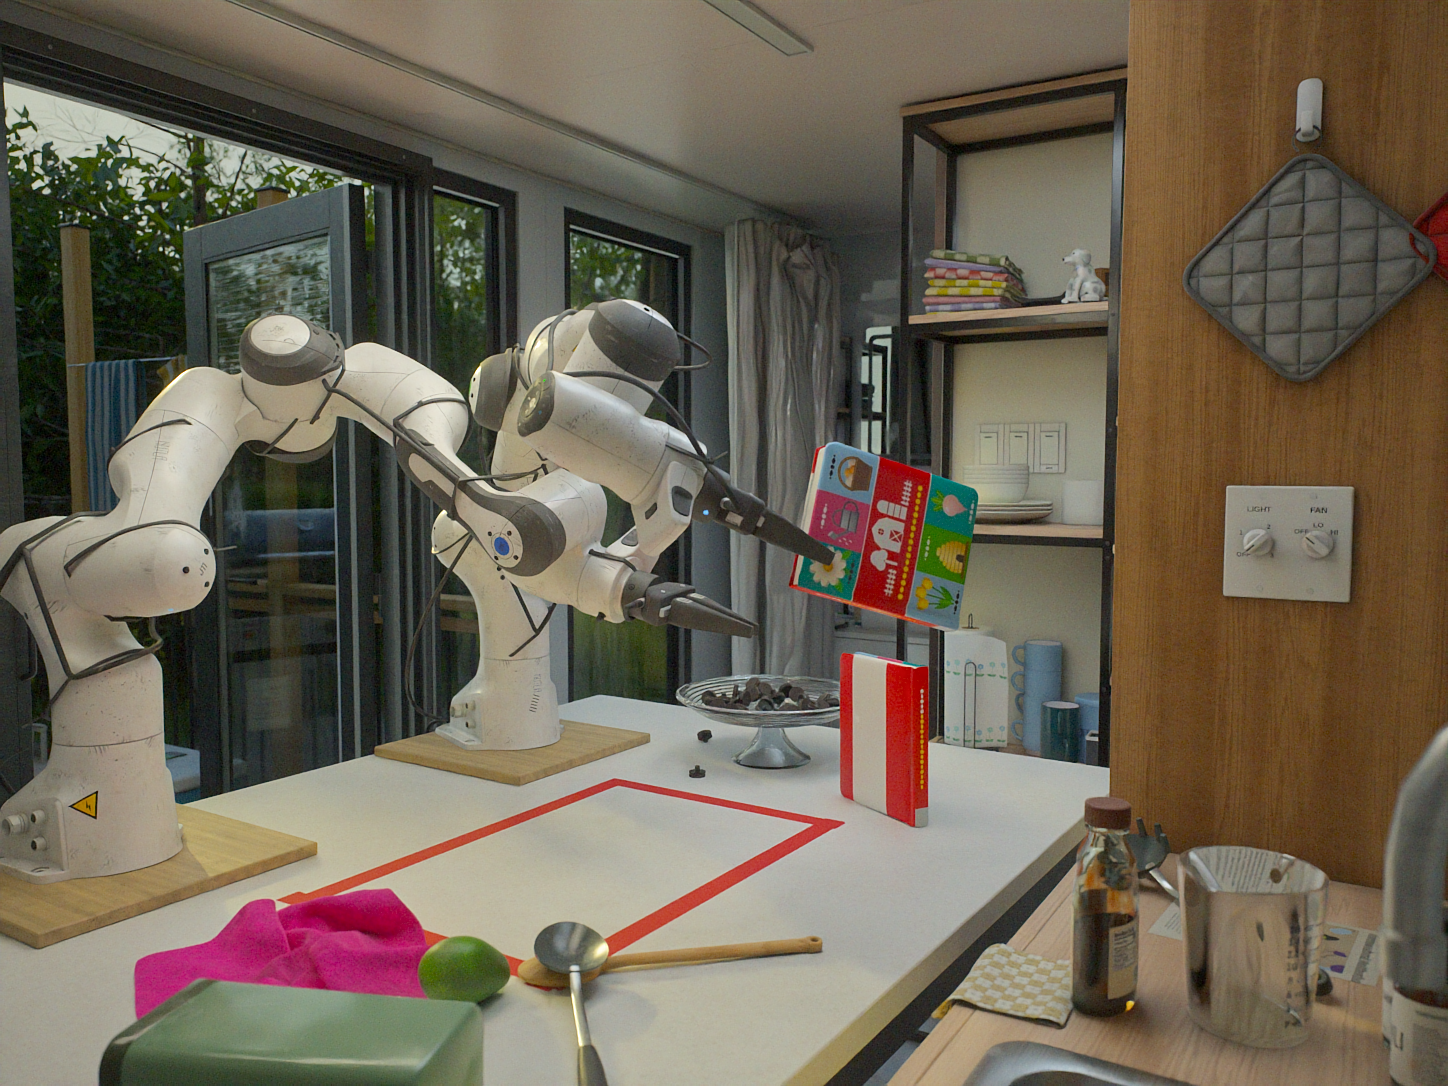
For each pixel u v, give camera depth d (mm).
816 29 2122
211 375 1420
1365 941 1020
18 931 1116
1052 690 2666
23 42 1949
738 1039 923
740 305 3528
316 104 2530
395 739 2875
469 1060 730
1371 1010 892
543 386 1092
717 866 1317
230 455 1420
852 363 4246
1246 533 1186
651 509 1115
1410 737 1127
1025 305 2547
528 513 1337
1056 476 2724
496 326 3102
